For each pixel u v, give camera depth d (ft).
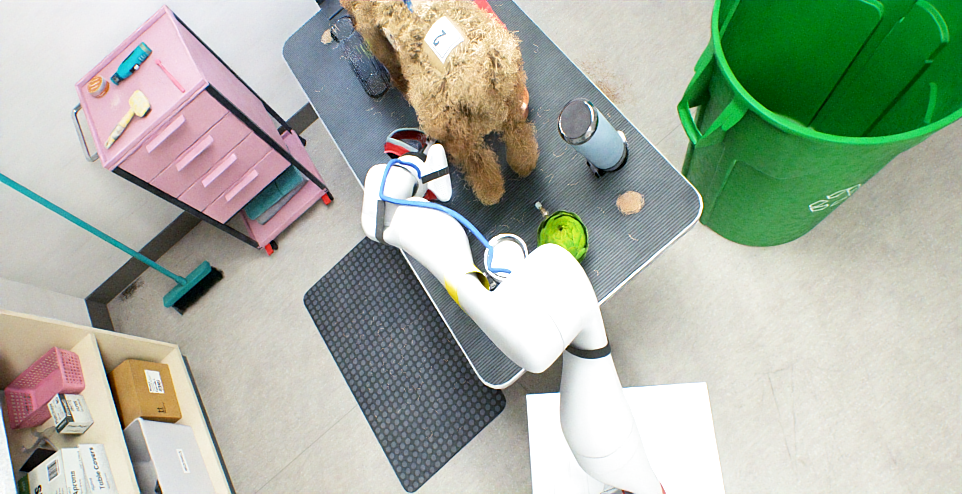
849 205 5.712
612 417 1.817
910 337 5.211
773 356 5.488
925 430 4.964
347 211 7.466
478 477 5.934
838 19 4.762
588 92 3.866
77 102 5.814
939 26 4.021
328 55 4.678
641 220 3.482
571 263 1.571
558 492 3.365
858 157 3.669
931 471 4.864
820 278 5.581
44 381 5.958
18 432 5.691
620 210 3.540
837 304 5.467
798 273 5.653
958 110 3.330
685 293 5.906
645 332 5.901
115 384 6.469
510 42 1.934
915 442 4.958
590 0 7.391
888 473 4.946
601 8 7.303
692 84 4.285
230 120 5.573
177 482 5.922
